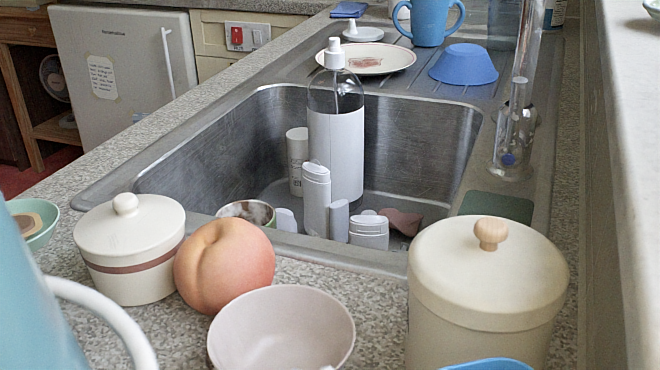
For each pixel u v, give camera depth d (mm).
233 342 400
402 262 515
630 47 505
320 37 1179
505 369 288
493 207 532
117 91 1879
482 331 328
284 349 418
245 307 410
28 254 163
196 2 1626
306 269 514
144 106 1866
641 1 663
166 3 1664
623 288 256
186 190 768
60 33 1850
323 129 832
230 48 1665
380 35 1165
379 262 516
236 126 873
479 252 352
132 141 764
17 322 142
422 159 907
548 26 1169
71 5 1813
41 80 2478
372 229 679
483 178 645
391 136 911
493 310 320
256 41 1616
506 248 355
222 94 910
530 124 610
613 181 341
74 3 1851
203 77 1761
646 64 464
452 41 1151
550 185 626
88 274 516
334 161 854
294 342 420
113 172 679
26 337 145
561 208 591
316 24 1283
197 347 434
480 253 351
